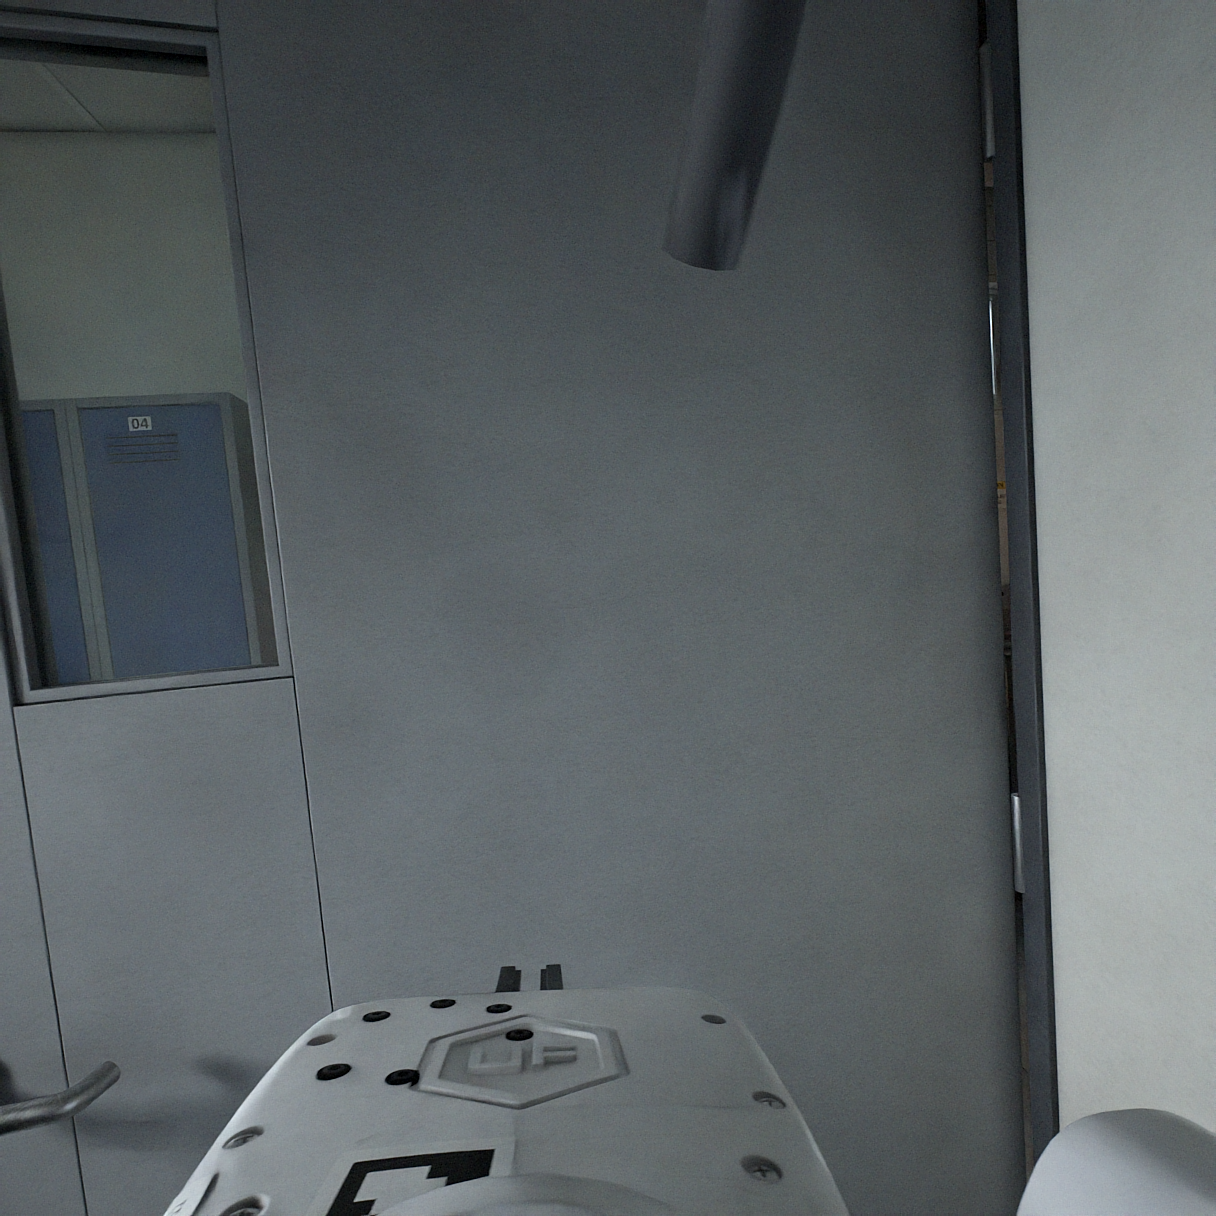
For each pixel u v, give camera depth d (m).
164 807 0.528
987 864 0.724
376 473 0.554
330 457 0.545
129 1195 0.536
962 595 0.699
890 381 0.666
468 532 0.574
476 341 0.568
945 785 0.706
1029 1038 0.734
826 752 0.669
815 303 0.642
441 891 0.584
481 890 0.592
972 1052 0.731
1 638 0.497
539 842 0.603
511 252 0.571
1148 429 0.535
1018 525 0.679
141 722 0.521
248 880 0.546
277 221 0.527
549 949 0.610
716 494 0.627
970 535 0.698
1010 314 0.664
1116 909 0.610
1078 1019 0.669
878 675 0.679
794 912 0.669
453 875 0.586
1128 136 0.529
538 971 0.609
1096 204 0.564
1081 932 0.655
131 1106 0.533
